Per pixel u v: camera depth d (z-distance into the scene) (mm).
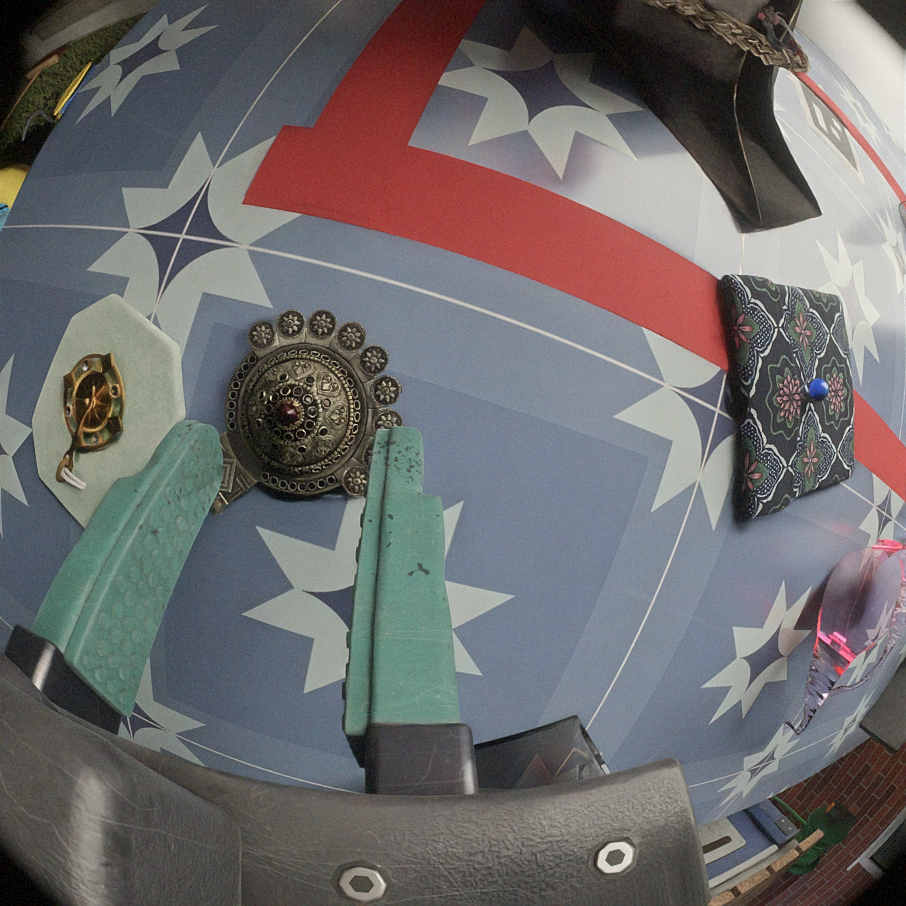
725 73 102
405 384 133
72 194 103
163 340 117
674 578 155
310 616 138
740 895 157
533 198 131
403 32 114
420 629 56
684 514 152
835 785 947
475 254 131
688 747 175
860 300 158
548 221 132
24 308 106
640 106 130
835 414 149
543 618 149
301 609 138
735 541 158
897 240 163
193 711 137
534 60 122
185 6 88
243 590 134
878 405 168
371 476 84
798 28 128
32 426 110
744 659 170
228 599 134
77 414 111
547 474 143
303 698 142
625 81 127
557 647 152
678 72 110
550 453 142
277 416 111
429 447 137
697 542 155
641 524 150
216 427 127
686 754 175
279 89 112
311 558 136
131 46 88
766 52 73
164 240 116
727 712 175
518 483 142
